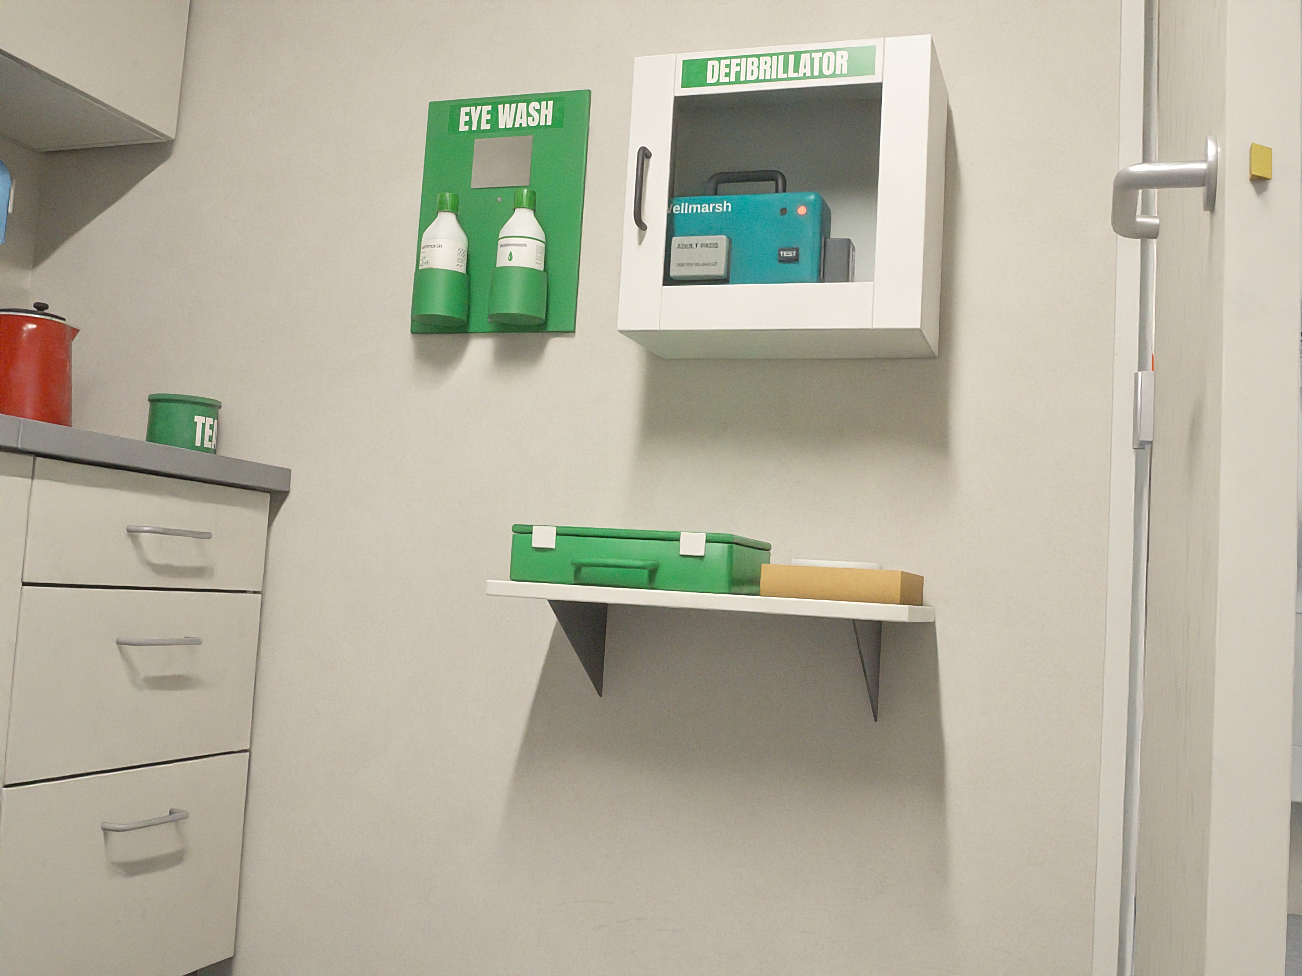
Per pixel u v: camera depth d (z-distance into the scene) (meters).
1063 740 1.667
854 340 1.680
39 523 1.604
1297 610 3.260
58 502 1.633
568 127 1.974
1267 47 0.782
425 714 1.966
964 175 1.782
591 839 1.860
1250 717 0.749
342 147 2.118
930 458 1.759
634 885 1.833
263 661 2.068
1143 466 1.716
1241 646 0.754
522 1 2.037
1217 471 0.784
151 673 1.808
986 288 1.757
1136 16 1.726
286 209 2.142
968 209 1.776
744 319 1.657
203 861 1.927
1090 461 1.691
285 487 2.064
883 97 1.627
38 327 2.009
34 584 2.182
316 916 1.992
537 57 2.018
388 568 2.011
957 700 1.715
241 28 2.212
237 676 1.995
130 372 2.213
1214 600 0.776
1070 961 1.636
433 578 1.984
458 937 1.912
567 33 2.005
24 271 2.294
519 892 1.888
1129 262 1.698
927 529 1.751
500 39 2.042
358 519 2.038
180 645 1.866
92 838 1.705
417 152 2.071
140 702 1.788
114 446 1.696
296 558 2.067
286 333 2.117
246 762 2.022
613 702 1.870
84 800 1.690
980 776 1.696
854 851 1.739
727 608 1.552
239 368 2.140
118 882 1.754
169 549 1.838
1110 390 1.692
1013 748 1.686
